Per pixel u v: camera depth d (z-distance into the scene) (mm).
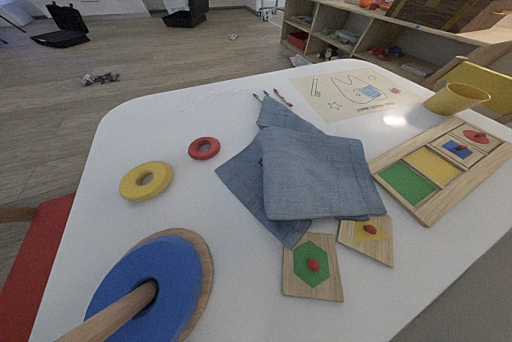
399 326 155
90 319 103
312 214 201
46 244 339
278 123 336
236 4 3186
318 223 215
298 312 160
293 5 1561
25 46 1684
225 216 219
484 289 264
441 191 241
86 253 189
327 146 286
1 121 920
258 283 174
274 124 337
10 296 286
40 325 151
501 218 224
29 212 375
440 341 222
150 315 138
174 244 173
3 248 522
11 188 657
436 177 262
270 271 181
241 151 292
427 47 968
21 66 1380
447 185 249
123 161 275
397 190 246
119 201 230
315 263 172
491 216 226
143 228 208
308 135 294
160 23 2389
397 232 210
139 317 137
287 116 338
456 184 248
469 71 536
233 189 243
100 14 2340
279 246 197
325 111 378
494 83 494
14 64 1402
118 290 148
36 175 698
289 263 182
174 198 234
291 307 162
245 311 160
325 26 1353
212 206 228
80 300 163
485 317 227
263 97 414
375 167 267
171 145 301
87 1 2163
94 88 1170
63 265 181
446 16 628
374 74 511
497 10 580
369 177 253
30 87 1163
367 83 472
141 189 225
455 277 180
